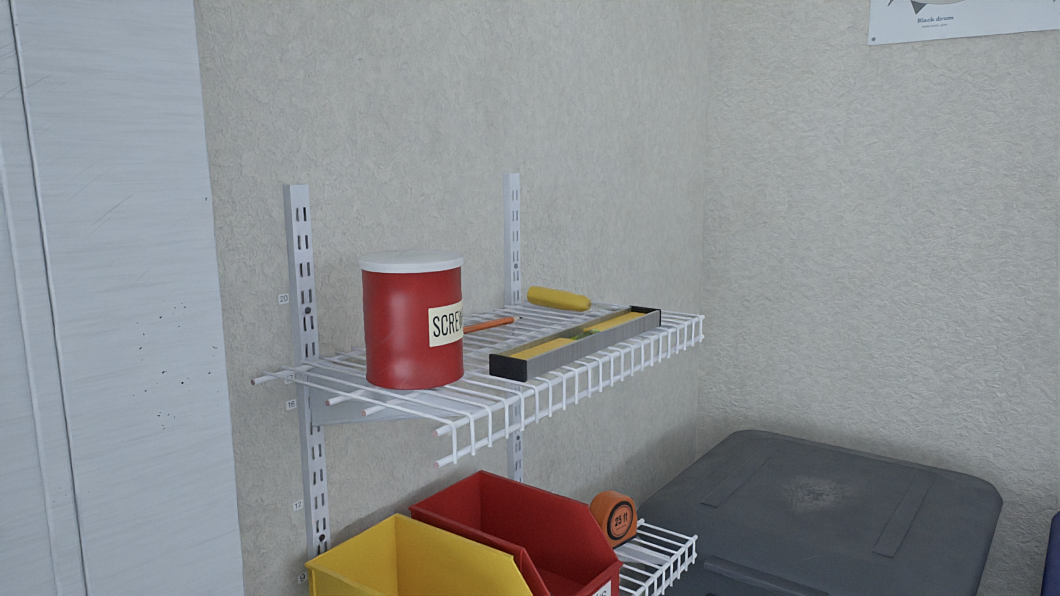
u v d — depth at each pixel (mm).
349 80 928
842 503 1302
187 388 602
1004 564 1551
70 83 520
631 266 1549
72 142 525
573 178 1345
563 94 1294
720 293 1814
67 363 540
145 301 572
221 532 638
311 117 890
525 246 1252
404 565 1007
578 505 1032
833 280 1657
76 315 540
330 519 977
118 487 575
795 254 1696
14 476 535
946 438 1576
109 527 574
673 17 1582
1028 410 1484
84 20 522
